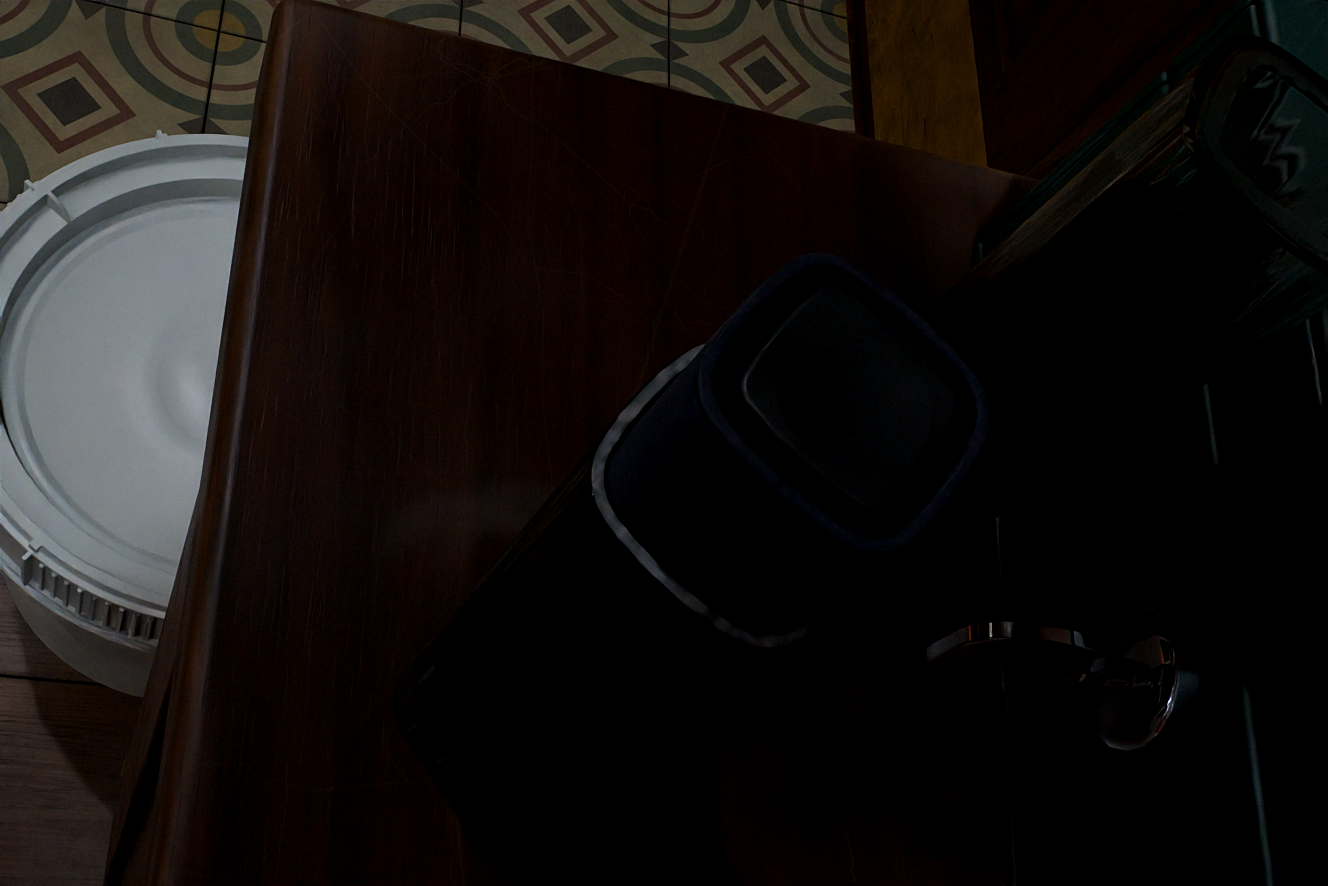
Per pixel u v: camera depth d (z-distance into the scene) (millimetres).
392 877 212
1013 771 254
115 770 950
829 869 238
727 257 281
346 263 249
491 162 269
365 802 215
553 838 223
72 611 761
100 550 746
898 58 1372
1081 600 245
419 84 270
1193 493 223
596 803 228
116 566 746
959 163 315
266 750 213
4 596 967
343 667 222
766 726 244
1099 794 230
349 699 220
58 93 1126
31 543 724
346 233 252
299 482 231
